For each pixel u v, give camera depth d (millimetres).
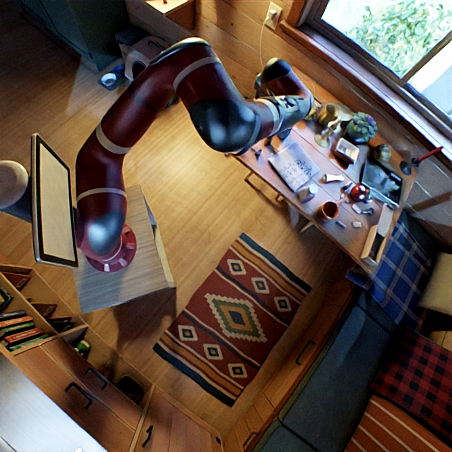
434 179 1181
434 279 1293
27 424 639
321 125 1165
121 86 1904
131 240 911
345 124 1199
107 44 1780
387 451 936
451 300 1169
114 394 951
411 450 908
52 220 420
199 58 376
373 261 967
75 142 1716
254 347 1553
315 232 1835
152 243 931
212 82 384
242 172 1863
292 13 1011
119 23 1726
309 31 1077
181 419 1179
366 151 1177
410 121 1028
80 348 1222
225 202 1780
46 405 658
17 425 635
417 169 1214
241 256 1696
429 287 1294
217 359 1499
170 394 1401
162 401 1220
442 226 1356
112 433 743
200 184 1785
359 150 1169
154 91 441
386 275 1316
